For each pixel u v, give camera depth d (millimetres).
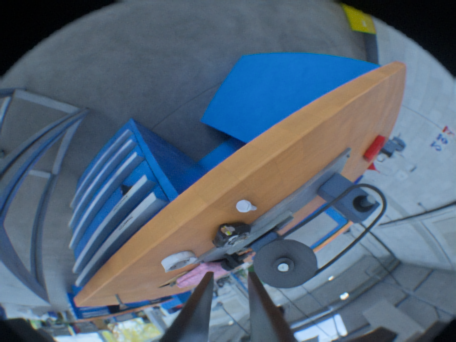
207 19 216
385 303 2257
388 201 3247
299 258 259
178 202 165
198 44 389
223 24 274
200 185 160
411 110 884
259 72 504
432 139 876
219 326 10938
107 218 262
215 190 150
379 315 1910
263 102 537
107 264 191
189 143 990
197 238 205
